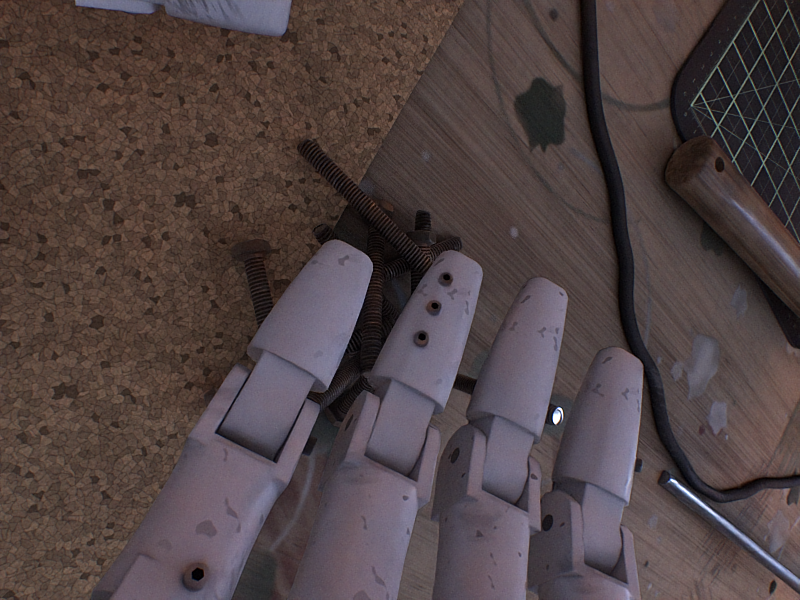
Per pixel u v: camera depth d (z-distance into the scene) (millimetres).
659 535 283
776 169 314
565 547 77
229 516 55
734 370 309
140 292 149
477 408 87
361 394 81
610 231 248
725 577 322
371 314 158
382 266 168
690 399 289
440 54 197
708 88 275
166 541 51
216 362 161
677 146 269
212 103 155
